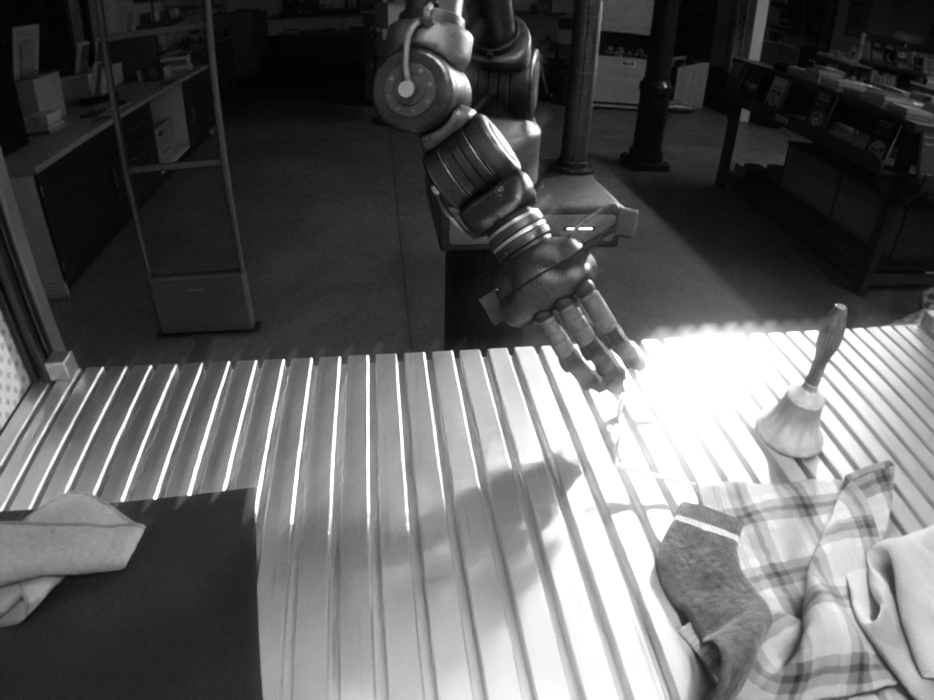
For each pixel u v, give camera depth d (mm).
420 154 3953
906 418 586
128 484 484
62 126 2454
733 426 579
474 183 530
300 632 380
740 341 717
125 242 2687
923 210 2367
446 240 944
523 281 516
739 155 4494
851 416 591
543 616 400
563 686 352
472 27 779
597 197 982
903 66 5907
